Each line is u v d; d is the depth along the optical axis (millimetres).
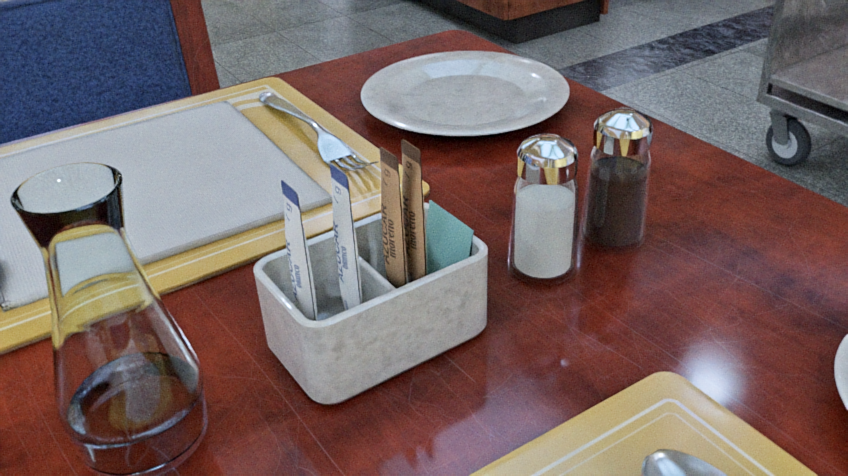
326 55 2918
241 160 619
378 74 734
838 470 368
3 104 929
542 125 673
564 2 2963
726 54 2787
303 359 397
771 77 2034
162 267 513
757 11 3142
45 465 387
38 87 938
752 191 573
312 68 796
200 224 545
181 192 584
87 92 964
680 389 407
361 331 395
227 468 382
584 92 725
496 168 614
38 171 616
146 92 998
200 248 529
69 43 937
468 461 380
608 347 442
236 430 402
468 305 433
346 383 405
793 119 2072
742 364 427
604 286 488
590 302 475
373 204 568
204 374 436
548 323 461
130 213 562
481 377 426
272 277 433
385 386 423
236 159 620
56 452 394
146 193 584
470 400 413
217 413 412
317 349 388
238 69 2836
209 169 610
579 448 378
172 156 631
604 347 442
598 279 494
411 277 449
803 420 393
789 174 2091
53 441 400
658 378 414
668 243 523
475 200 576
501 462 373
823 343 439
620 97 2524
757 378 418
